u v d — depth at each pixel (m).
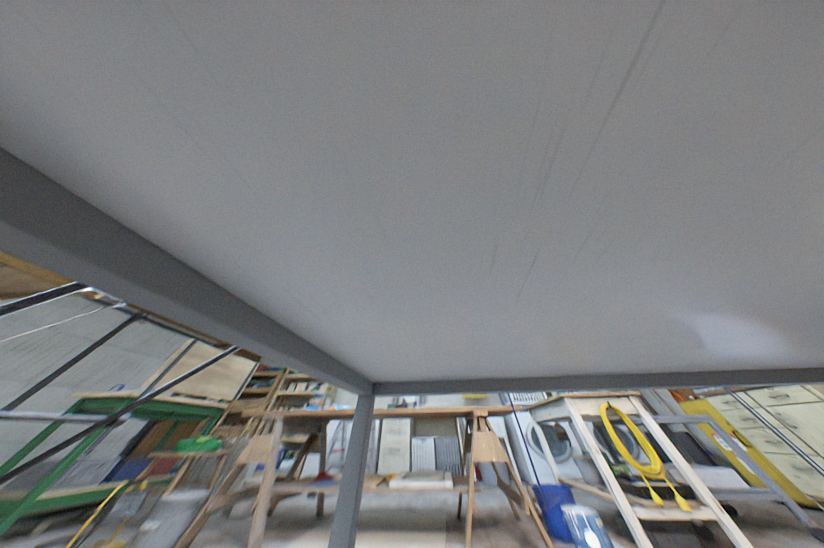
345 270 0.227
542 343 0.416
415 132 0.125
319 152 0.133
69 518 1.590
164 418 1.989
